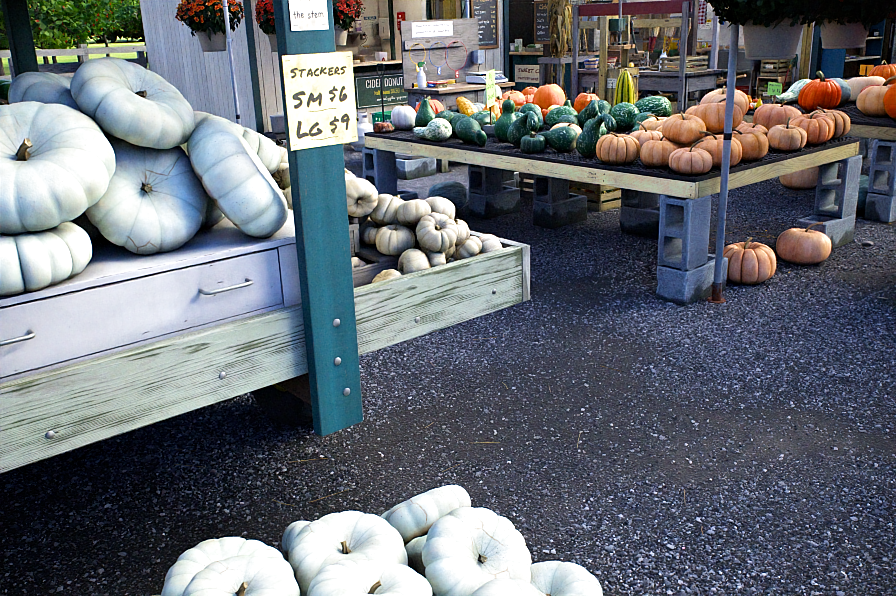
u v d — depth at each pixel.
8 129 1.776
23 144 1.739
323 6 1.932
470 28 9.273
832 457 2.999
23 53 3.775
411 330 2.383
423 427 3.332
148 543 2.648
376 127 6.507
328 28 1.953
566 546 2.555
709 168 4.401
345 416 2.242
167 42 11.496
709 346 4.023
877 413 3.300
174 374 1.943
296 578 2.019
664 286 4.637
